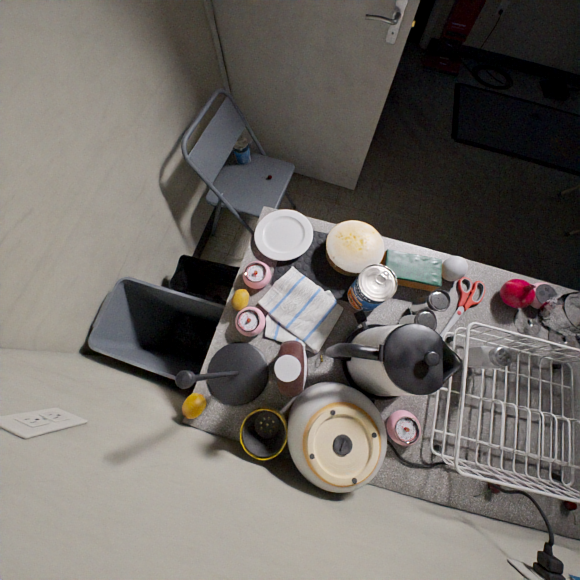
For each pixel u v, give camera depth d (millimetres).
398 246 707
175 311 1376
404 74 2276
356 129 1391
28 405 398
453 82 2251
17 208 604
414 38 2465
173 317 1384
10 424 317
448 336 630
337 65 1123
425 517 441
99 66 694
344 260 632
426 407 579
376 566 278
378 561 288
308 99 1327
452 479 532
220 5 1046
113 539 211
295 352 467
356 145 1488
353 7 910
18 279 651
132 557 200
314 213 1794
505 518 506
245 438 495
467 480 531
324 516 360
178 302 1101
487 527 459
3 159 546
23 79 535
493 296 662
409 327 418
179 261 1237
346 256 632
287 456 549
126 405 565
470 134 2035
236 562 231
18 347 694
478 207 1816
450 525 432
